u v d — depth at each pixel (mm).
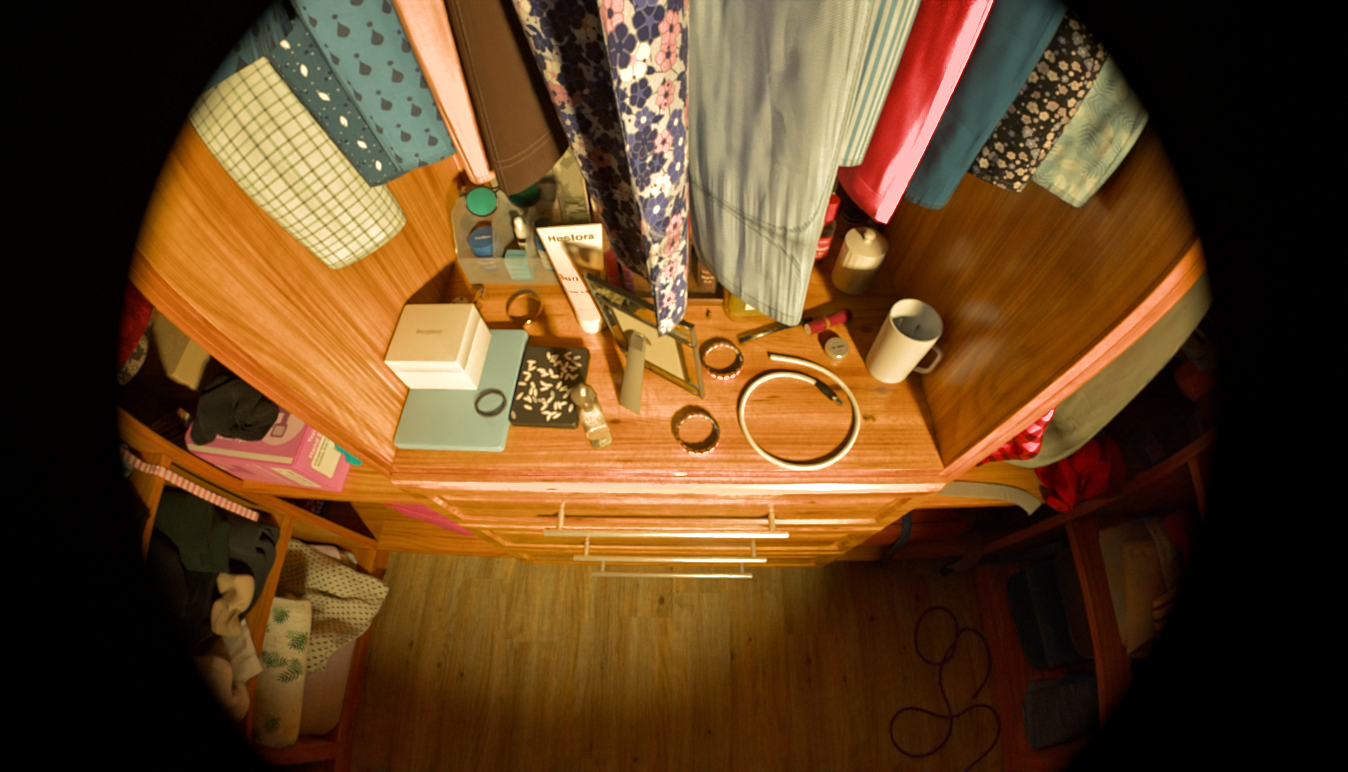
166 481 824
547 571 1342
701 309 772
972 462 605
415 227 710
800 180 200
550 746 1123
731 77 200
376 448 620
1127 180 317
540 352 718
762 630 1250
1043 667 1018
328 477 797
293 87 270
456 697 1181
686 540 938
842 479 652
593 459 650
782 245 234
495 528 878
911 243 719
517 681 1201
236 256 392
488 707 1169
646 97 170
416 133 324
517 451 659
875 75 273
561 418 662
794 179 202
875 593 1283
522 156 304
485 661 1226
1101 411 637
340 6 231
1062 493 752
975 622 1228
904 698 1148
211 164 349
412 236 703
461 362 640
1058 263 411
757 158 211
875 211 392
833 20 144
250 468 764
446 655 1233
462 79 284
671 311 266
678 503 709
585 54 209
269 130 319
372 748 1110
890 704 1143
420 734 1133
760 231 239
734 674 1199
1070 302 397
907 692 1154
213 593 855
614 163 251
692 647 1235
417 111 313
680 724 1144
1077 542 892
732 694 1175
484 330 712
